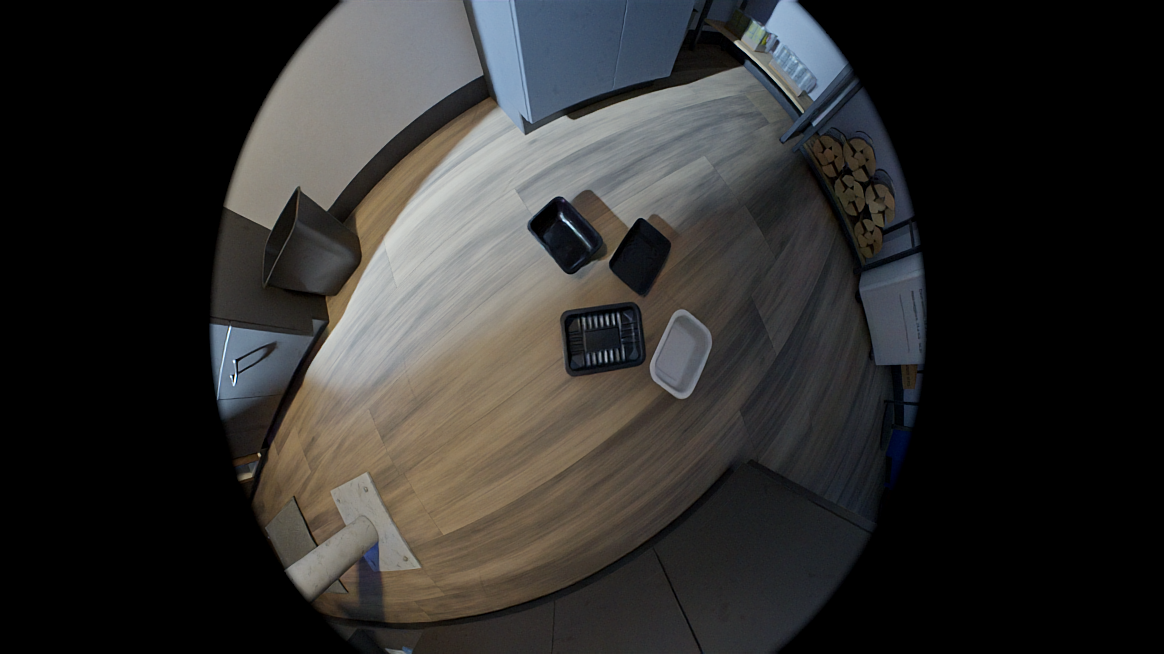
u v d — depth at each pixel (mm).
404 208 608
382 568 433
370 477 495
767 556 194
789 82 466
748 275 583
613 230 594
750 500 327
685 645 149
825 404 526
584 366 544
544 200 604
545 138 634
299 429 502
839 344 555
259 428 345
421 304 569
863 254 509
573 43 357
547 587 467
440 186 615
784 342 558
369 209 613
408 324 562
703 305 571
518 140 634
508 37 309
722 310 569
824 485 476
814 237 612
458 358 553
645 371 551
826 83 371
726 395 541
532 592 463
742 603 155
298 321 407
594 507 507
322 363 543
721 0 462
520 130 640
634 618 253
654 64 509
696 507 481
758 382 544
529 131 629
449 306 569
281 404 500
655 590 293
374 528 456
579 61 414
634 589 323
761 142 666
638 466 521
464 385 545
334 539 298
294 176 313
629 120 649
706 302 572
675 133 646
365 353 551
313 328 501
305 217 321
